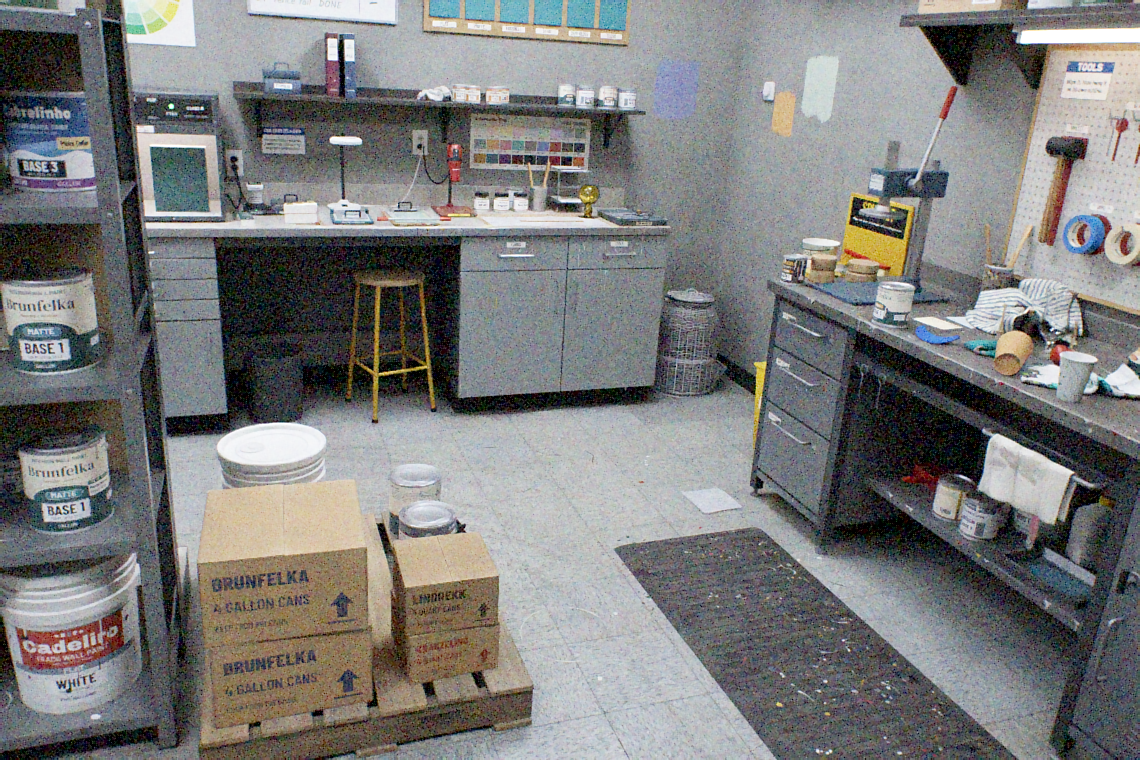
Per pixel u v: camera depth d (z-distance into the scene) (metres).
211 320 3.689
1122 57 2.635
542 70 4.377
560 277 4.129
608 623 2.717
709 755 2.216
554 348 4.238
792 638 2.678
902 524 3.440
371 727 2.136
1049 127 2.885
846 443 3.049
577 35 4.364
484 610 2.218
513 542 3.143
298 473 2.559
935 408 3.135
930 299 3.113
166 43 3.820
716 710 2.374
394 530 2.889
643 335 4.371
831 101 3.983
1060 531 2.729
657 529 3.292
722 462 3.894
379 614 2.489
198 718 2.238
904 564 3.154
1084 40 2.557
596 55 4.439
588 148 4.580
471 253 3.954
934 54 3.379
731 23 4.612
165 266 3.563
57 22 1.600
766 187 4.522
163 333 3.643
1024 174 2.988
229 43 3.900
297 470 2.559
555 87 4.425
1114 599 2.075
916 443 3.160
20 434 2.142
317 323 4.373
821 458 3.129
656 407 4.486
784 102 4.329
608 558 3.078
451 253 4.124
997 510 2.671
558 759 2.174
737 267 4.836
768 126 4.473
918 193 3.057
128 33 3.763
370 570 2.698
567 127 4.508
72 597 1.994
